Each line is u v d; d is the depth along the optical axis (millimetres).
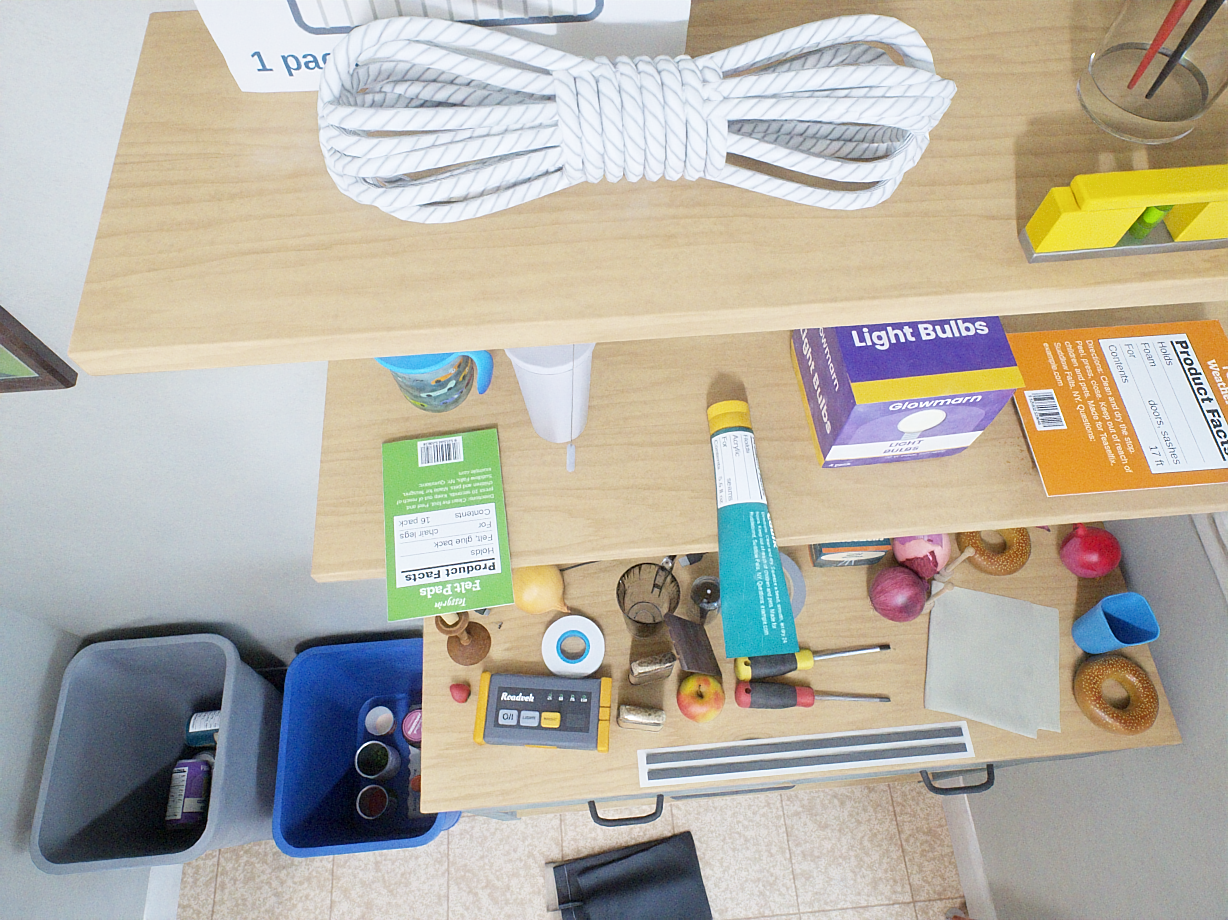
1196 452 658
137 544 1134
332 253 375
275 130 408
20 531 1061
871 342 599
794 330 709
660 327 370
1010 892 1600
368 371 719
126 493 986
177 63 429
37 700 1387
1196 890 1090
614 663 1102
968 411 611
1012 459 687
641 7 393
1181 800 1106
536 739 1025
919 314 378
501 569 634
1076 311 753
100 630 1490
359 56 329
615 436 693
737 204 390
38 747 1381
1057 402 677
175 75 425
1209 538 1000
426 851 1807
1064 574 1161
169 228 381
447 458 674
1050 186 397
